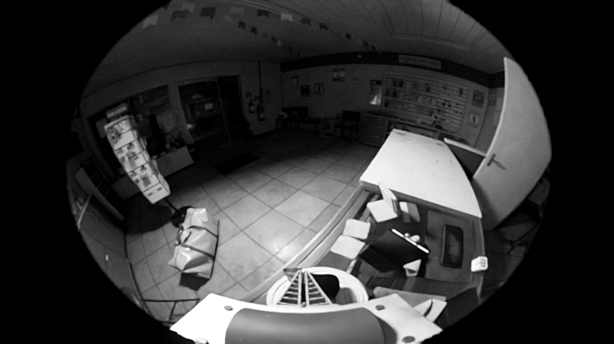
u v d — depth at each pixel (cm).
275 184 188.4
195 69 172.5
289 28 110.3
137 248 54.6
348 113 312.7
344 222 35.1
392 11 39.6
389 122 275.5
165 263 58.0
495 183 53.5
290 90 378.0
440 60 119.3
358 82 260.7
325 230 33.0
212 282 58.9
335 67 263.7
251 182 192.5
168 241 84.1
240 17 59.3
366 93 267.6
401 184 47.1
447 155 70.1
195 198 155.1
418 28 55.8
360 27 96.7
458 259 14.1
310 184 187.3
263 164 239.2
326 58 257.3
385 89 228.7
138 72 71.4
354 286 14.5
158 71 109.3
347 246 26.8
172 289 34.4
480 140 142.5
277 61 307.3
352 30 110.4
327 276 14.9
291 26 104.1
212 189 175.3
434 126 214.2
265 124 408.7
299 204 154.3
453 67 110.7
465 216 27.0
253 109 336.5
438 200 36.4
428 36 64.6
